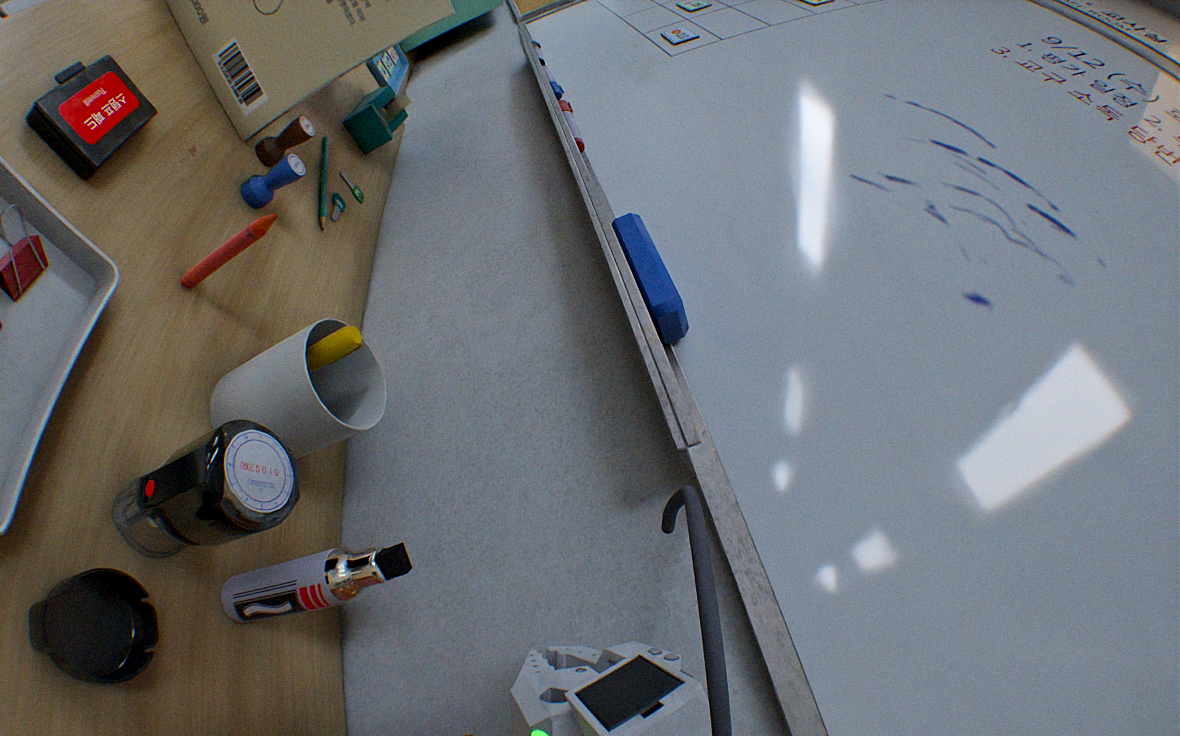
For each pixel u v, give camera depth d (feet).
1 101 0.351
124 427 0.572
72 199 0.531
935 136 1.219
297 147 1.406
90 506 0.458
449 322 1.402
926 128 1.250
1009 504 0.652
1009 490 0.665
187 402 0.735
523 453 1.059
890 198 1.127
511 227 1.595
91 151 0.544
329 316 1.344
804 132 1.389
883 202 1.126
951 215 1.036
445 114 2.546
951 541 0.659
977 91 1.298
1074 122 1.089
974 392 0.784
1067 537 0.579
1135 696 0.380
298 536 0.904
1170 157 0.887
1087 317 0.768
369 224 1.806
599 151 1.651
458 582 0.916
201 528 0.484
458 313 1.413
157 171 0.767
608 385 1.099
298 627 0.781
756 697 0.651
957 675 0.537
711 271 1.157
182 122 0.864
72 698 0.288
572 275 1.355
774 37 1.883
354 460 1.198
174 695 0.451
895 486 0.745
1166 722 0.323
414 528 1.022
